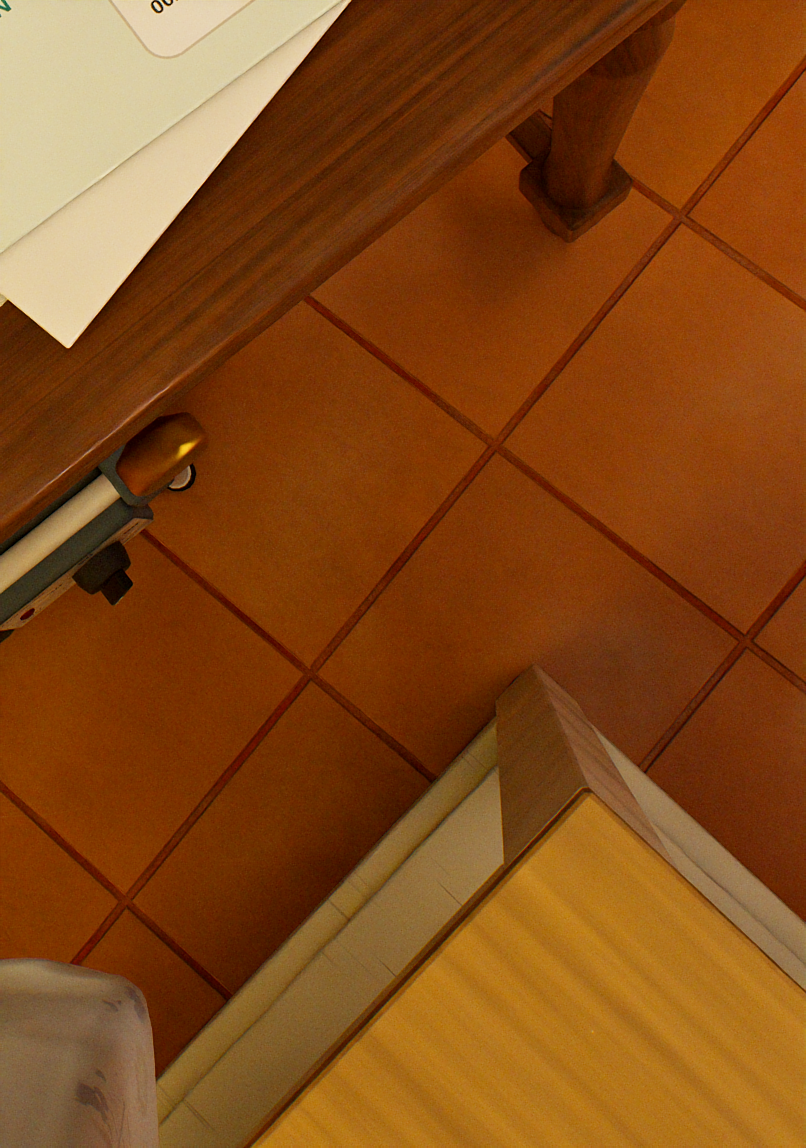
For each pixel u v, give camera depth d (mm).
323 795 1348
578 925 589
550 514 1345
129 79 601
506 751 934
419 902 1178
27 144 605
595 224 1286
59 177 601
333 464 1384
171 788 1371
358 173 592
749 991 575
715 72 1370
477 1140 585
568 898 591
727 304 1342
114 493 1202
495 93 587
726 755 1294
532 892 593
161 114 597
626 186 1221
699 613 1313
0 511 600
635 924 585
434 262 1392
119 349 599
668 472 1332
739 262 1347
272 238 595
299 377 1400
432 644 1348
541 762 765
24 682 1407
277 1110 631
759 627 1305
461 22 593
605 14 584
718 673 1306
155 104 598
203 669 1380
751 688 1298
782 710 1291
